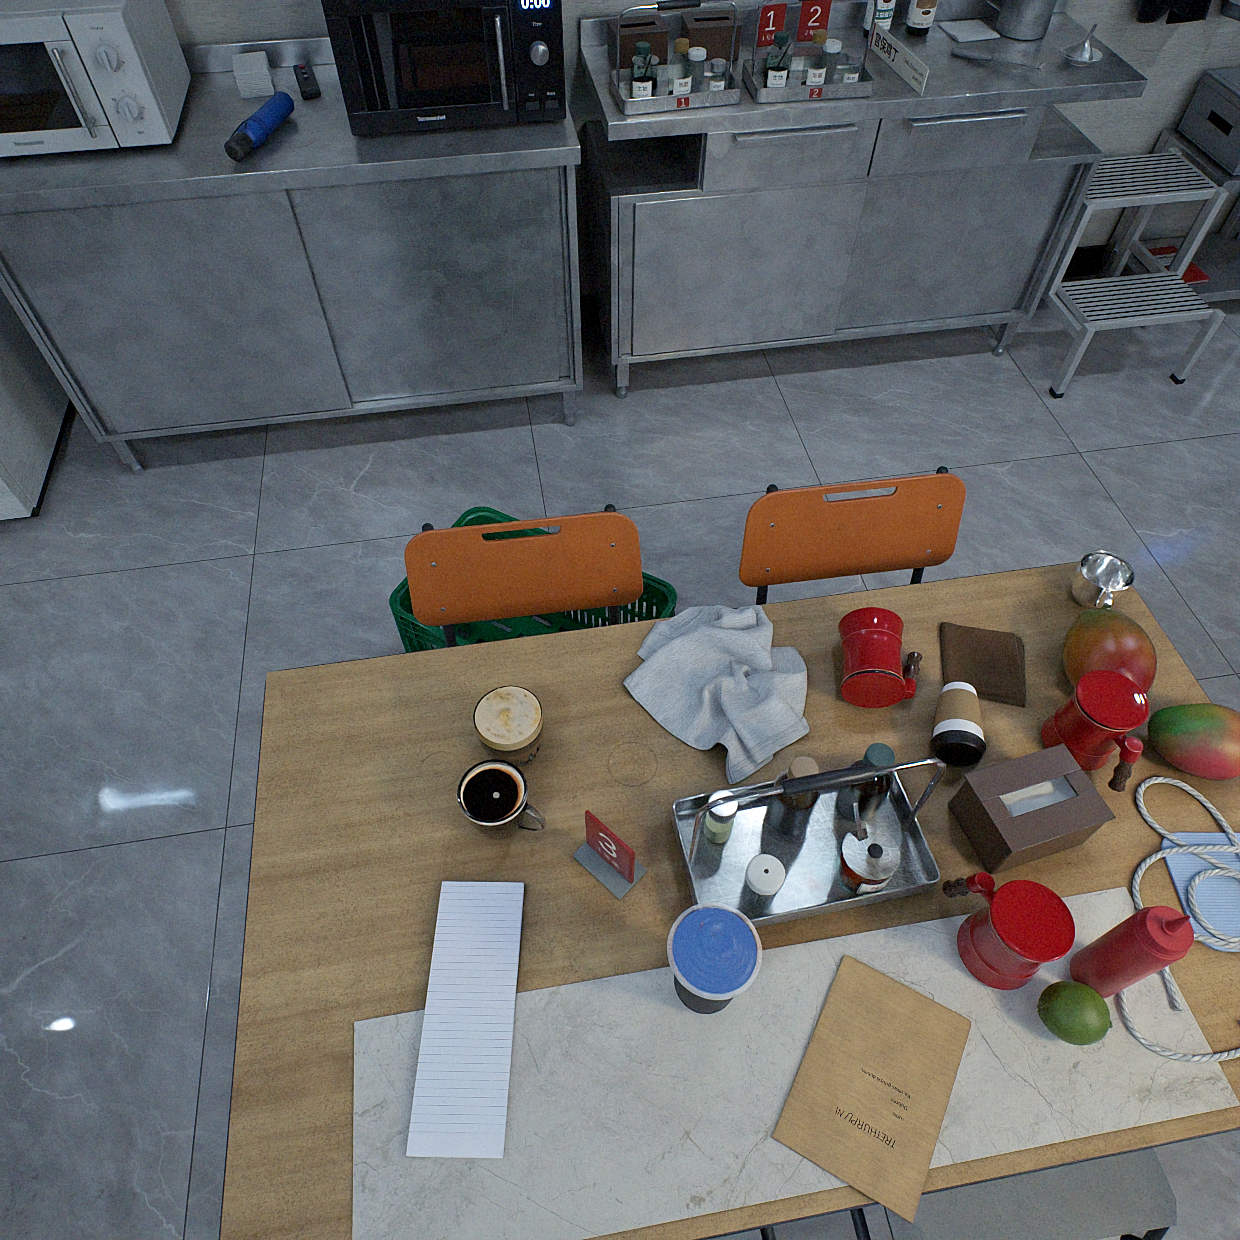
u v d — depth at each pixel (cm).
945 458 258.3
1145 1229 109.8
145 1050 163.2
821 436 264.2
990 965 94.9
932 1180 87.3
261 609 225.3
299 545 238.5
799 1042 94.7
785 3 220.6
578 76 236.2
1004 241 252.5
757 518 138.3
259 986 98.5
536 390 251.5
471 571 136.6
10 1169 152.0
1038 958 88.7
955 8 236.6
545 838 108.9
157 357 223.8
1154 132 276.8
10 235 194.4
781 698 116.7
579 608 144.4
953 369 283.2
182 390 232.7
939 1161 88.1
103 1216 147.9
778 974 99.0
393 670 124.0
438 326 232.8
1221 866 105.5
